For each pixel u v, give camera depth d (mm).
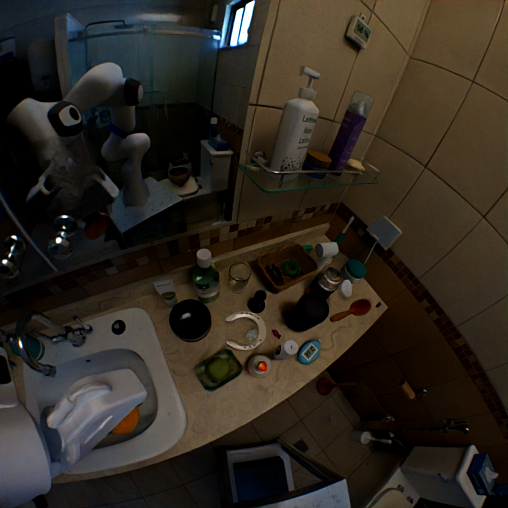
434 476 295
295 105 259
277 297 658
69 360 322
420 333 597
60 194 126
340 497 264
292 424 960
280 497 281
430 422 527
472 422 331
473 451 255
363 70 329
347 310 676
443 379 496
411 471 416
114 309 485
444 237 465
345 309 678
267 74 270
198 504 480
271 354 520
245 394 428
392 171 565
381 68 337
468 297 414
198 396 398
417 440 581
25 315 190
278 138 314
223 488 338
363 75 343
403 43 275
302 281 727
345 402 1098
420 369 601
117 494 363
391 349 739
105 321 434
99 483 365
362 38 238
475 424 315
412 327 630
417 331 610
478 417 313
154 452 255
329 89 349
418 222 537
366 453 813
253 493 491
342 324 632
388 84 393
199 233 510
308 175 427
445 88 291
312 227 850
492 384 299
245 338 539
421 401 588
